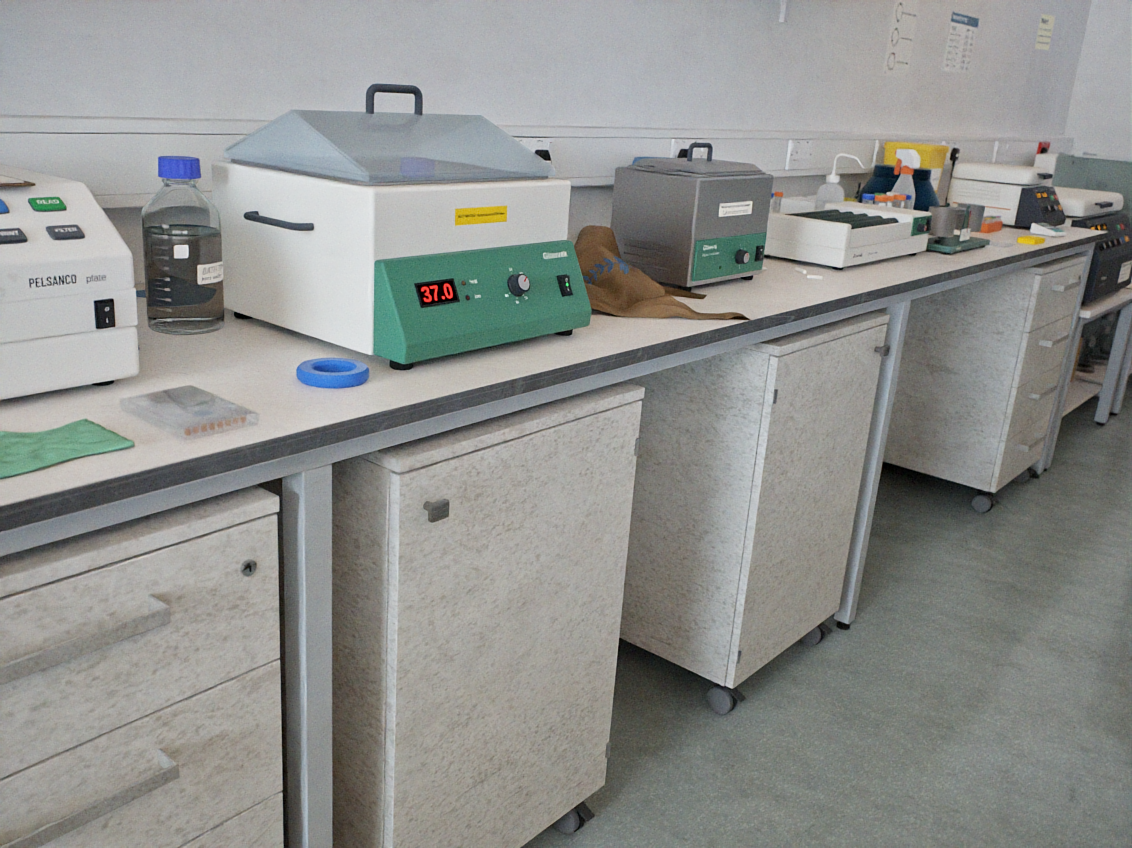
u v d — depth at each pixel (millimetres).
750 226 2042
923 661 2494
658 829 1865
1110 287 3867
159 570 1019
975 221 2843
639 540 2234
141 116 1625
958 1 3934
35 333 1070
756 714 2233
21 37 1464
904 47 3667
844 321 2186
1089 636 2671
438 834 1488
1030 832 1926
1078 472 3900
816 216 2454
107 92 1575
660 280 1959
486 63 2158
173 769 1048
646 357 1531
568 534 1549
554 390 1430
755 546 2065
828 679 2387
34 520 874
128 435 1022
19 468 911
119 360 1148
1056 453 4101
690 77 2726
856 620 2668
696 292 1949
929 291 2444
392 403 1178
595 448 1546
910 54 3720
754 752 2103
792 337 2007
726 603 2119
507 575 1458
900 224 2478
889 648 2542
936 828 1919
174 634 1051
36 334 1071
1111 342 5456
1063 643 2626
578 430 1501
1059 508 3528
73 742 993
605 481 1589
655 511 2190
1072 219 3675
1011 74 4577
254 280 1437
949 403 3406
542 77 2297
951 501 3521
